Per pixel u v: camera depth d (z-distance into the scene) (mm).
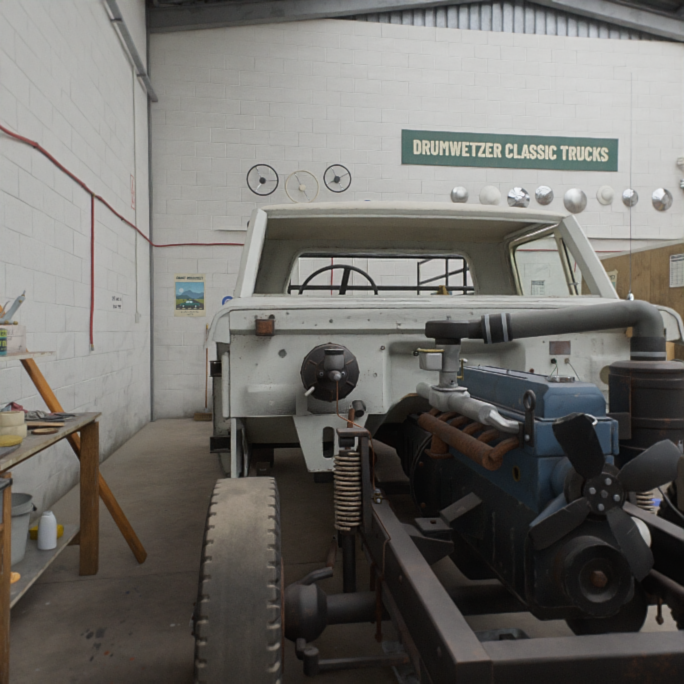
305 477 4623
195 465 5058
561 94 8560
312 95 7988
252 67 7858
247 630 1293
